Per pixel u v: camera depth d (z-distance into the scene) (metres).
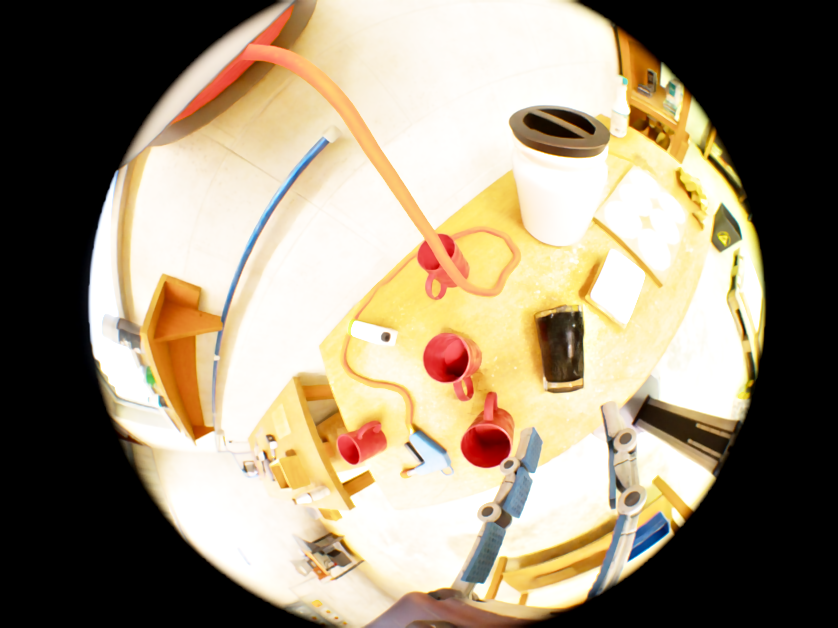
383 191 0.360
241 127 0.108
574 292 0.301
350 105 0.089
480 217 0.433
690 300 0.140
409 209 0.172
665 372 0.527
